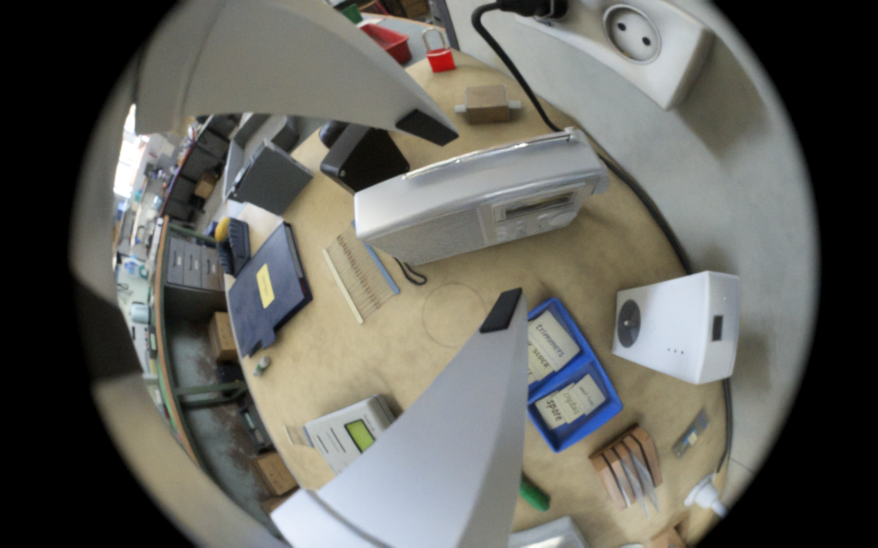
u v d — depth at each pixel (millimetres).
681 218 144
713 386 110
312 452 219
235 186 217
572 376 170
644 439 113
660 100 74
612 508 111
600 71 128
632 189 182
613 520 101
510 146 115
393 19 490
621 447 127
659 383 142
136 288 638
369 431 174
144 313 612
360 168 192
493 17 169
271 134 466
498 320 67
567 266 193
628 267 176
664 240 168
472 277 214
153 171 1202
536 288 197
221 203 1977
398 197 133
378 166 210
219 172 2169
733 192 69
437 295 219
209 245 1409
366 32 445
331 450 179
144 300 704
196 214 2382
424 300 221
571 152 111
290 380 247
